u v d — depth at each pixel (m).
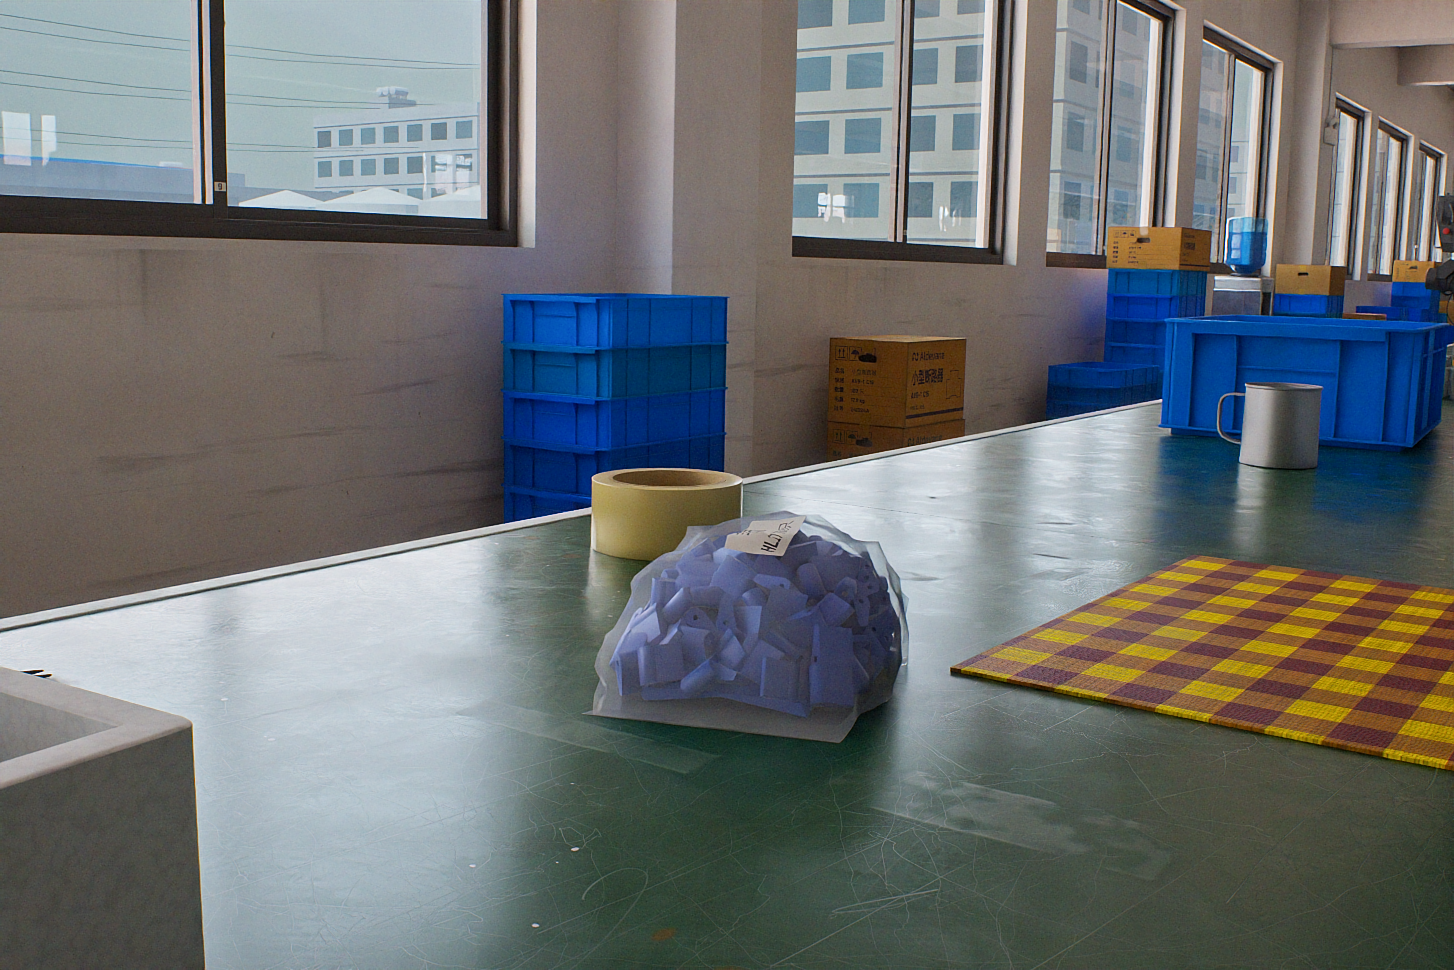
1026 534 1.057
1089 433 1.752
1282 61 11.339
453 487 4.259
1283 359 1.682
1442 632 0.772
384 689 0.639
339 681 0.650
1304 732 0.596
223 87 3.555
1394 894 0.441
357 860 0.454
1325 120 11.721
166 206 3.461
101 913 0.337
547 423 4.083
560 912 0.421
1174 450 1.596
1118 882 0.449
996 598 0.845
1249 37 10.515
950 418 5.847
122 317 3.308
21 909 0.318
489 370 4.332
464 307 4.218
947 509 1.162
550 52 4.401
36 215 3.182
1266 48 10.920
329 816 0.490
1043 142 7.560
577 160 4.557
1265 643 0.743
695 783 0.531
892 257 6.479
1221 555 0.990
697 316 4.238
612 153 4.694
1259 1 10.649
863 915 0.423
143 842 0.347
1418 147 16.745
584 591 0.842
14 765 0.323
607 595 0.833
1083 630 0.764
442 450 4.206
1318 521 1.140
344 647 0.707
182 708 0.604
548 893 0.434
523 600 0.816
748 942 0.405
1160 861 0.466
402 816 0.492
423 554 0.939
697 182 4.698
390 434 4.033
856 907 0.429
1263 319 2.027
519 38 4.382
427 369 4.123
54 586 3.236
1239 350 1.708
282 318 3.686
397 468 4.068
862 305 6.150
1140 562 0.960
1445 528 1.118
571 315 3.976
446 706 0.617
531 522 1.057
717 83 4.731
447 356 4.183
